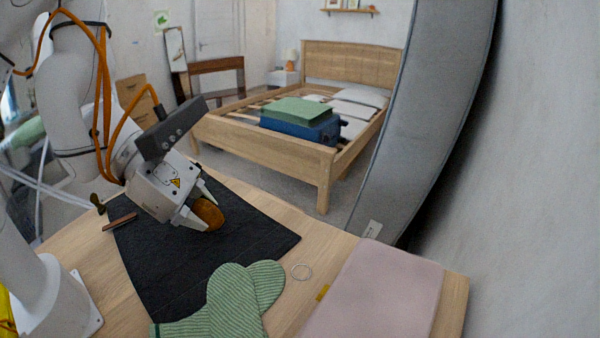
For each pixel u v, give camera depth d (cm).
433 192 104.4
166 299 21.3
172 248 28.7
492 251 21.9
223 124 157.7
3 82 8.2
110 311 17.5
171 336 16.9
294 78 318.0
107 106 18.1
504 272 16.2
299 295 24.1
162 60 267.7
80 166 17.5
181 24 267.8
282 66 338.6
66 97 13.8
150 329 16.9
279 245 30.7
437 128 49.2
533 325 6.2
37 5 6.1
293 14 284.4
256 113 257.4
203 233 31.9
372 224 74.9
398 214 66.8
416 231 110.7
